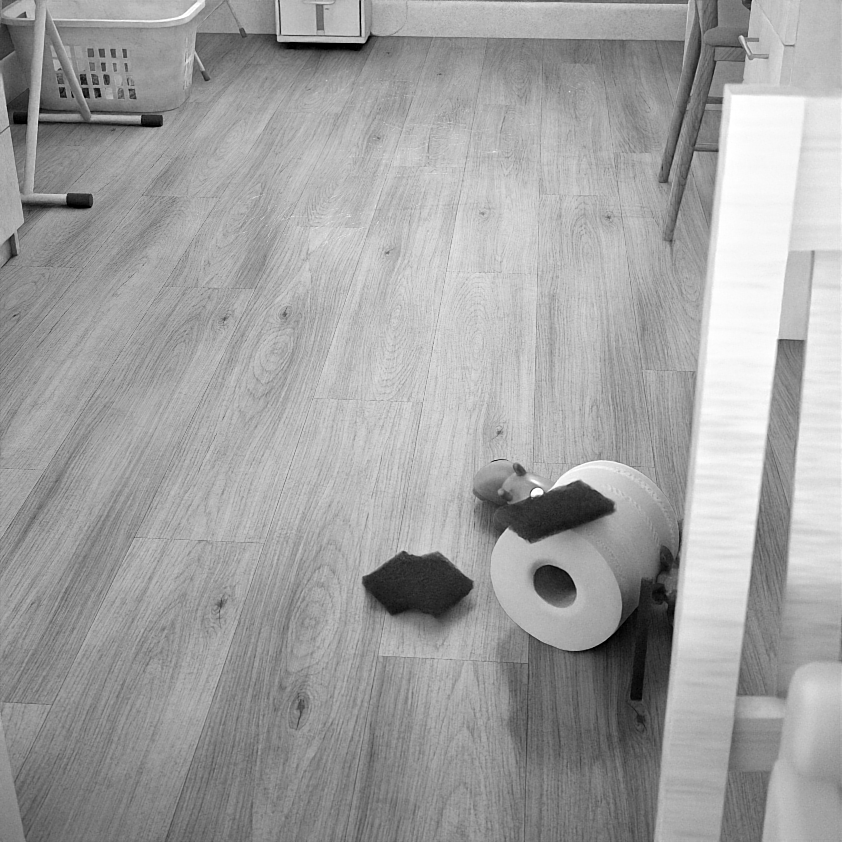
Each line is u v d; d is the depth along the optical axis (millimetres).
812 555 746
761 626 1777
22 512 2026
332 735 1596
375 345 2532
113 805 1498
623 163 3481
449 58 4453
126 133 3724
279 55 4495
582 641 1711
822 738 645
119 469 2136
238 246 2978
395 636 1761
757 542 1950
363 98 4030
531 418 2280
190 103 3987
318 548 1940
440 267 2868
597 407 2314
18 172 3430
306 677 1689
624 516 1698
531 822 1474
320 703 1646
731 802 1499
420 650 1735
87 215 3153
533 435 2228
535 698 1653
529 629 1753
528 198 3249
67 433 2239
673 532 1757
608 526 1672
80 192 3295
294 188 3317
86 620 1793
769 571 1887
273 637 1760
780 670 774
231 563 1907
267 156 3541
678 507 2033
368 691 1665
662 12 4620
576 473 1782
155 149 3596
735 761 782
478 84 4166
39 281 2807
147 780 1532
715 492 712
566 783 1525
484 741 1586
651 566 1711
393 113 3890
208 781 1530
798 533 742
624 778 1532
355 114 3882
